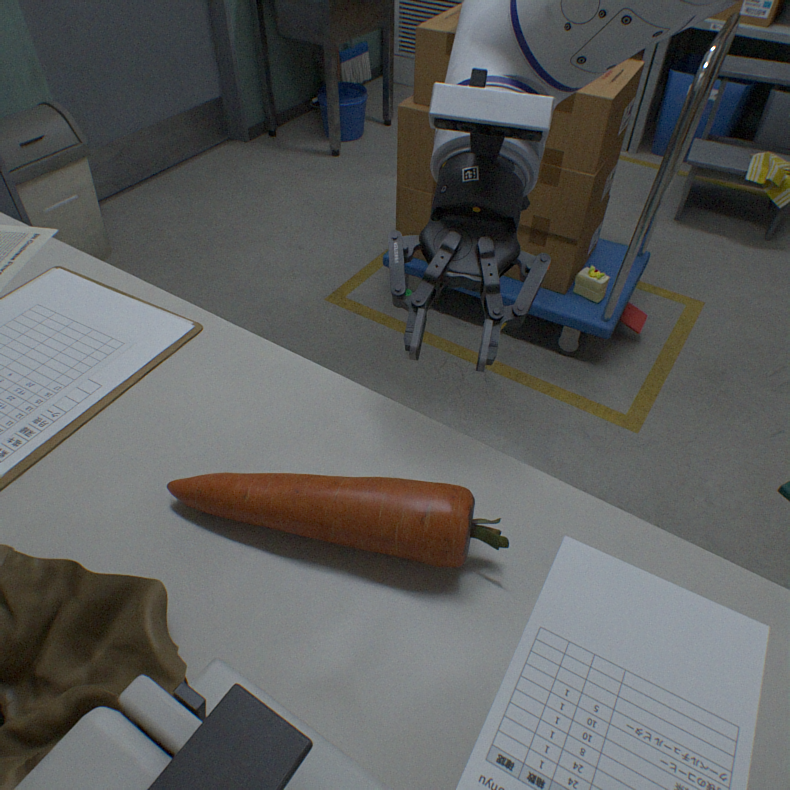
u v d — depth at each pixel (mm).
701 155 2294
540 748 381
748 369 1841
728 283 2153
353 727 389
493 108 461
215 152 2833
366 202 2523
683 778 371
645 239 1906
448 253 507
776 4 2329
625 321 1859
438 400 1733
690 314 2025
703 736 387
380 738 385
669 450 1615
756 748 383
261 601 447
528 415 1697
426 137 1652
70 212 2013
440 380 1790
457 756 378
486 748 381
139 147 2545
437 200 519
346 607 445
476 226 519
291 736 259
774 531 1446
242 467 532
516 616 441
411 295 509
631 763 376
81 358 620
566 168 1564
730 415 1707
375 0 2637
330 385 605
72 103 2247
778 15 2495
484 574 464
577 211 1613
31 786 248
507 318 498
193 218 2415
